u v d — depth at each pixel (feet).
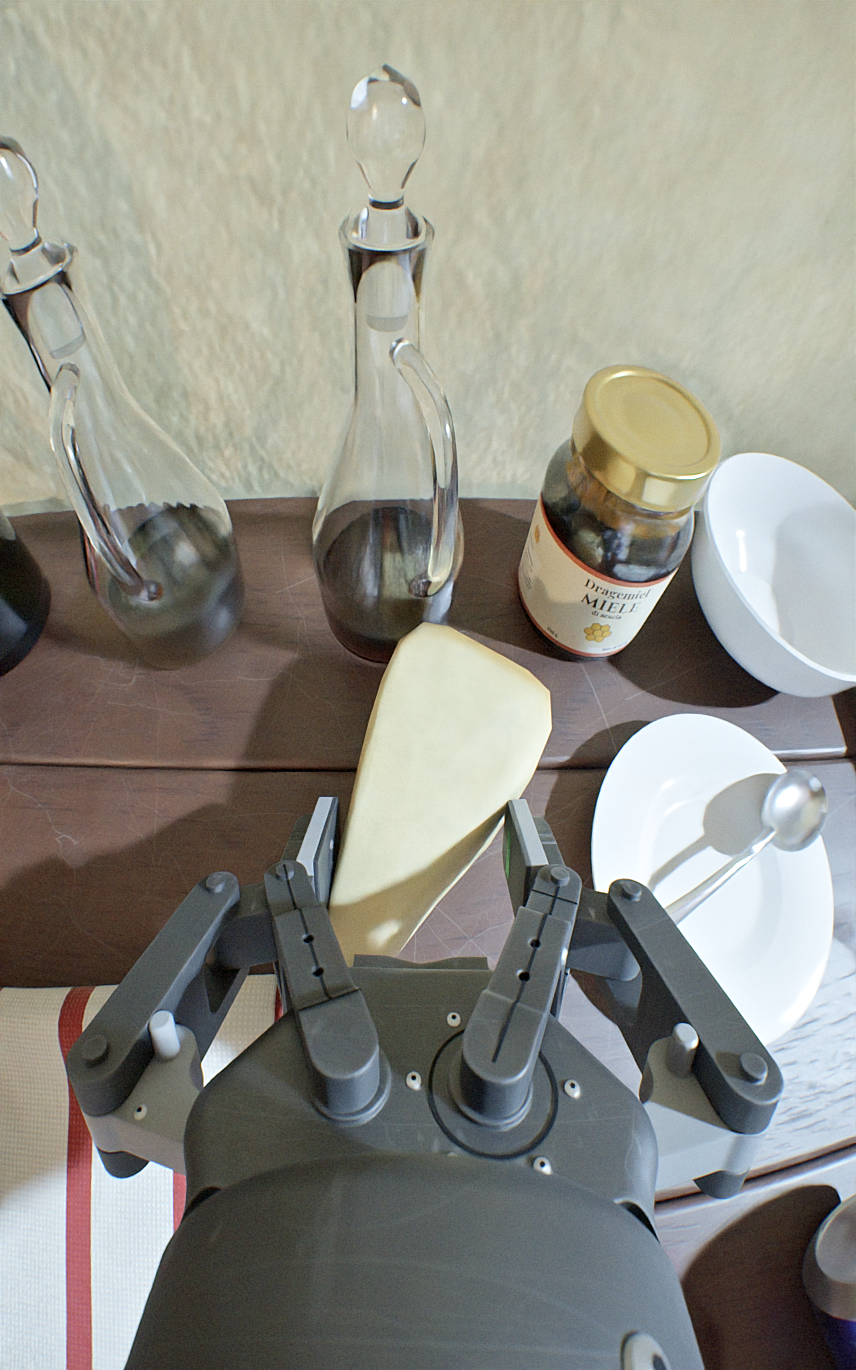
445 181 0.591
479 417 0.890
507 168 0.576
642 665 0.802
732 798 0.682
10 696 0.763
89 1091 0.246
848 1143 0.513
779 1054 0.565
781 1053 0.565
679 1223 0.493
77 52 0.436
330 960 0.318
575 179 0.580
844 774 0.725
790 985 0.560
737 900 0.632
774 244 0.607
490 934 0.637
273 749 0.735
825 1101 0.536
